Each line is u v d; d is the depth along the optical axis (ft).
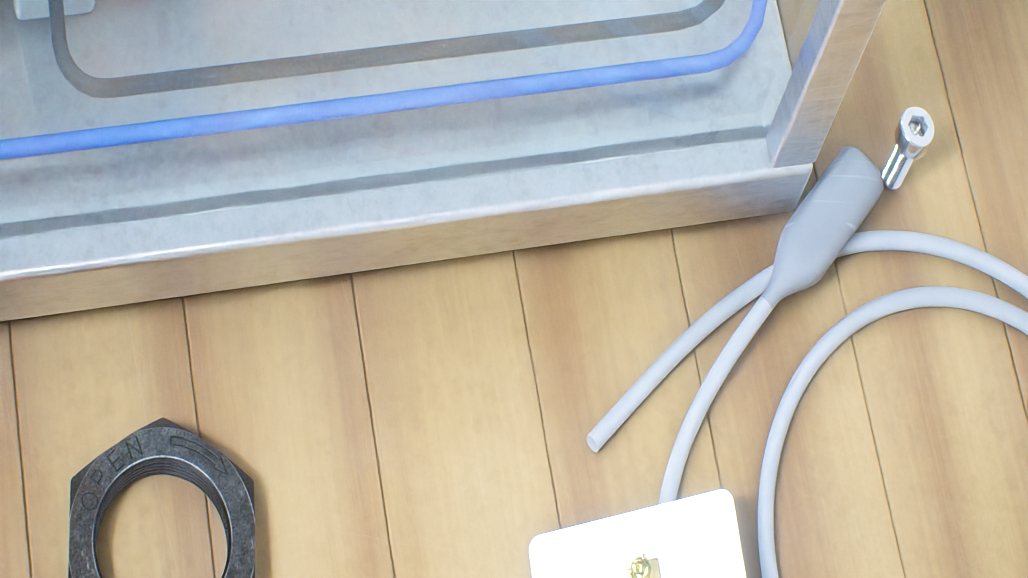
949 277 2.098
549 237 1.989
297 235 1.897
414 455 1.950
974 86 2.178
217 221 1.889
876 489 2.009
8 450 1.894
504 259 2.031
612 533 1.927
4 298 1.864
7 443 1.896
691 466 1.988
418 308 2.001
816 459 2.010
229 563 1.861
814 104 1.918
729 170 1.985
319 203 1.910
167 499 1.901
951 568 1.993
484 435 1.967
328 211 1.909
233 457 1.923
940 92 2.169
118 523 1.887
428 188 1.931
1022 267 2.114
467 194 1.935
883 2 1.816
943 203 2.125
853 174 2.053
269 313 1.976
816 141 1.969
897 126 2.064
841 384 2.040
